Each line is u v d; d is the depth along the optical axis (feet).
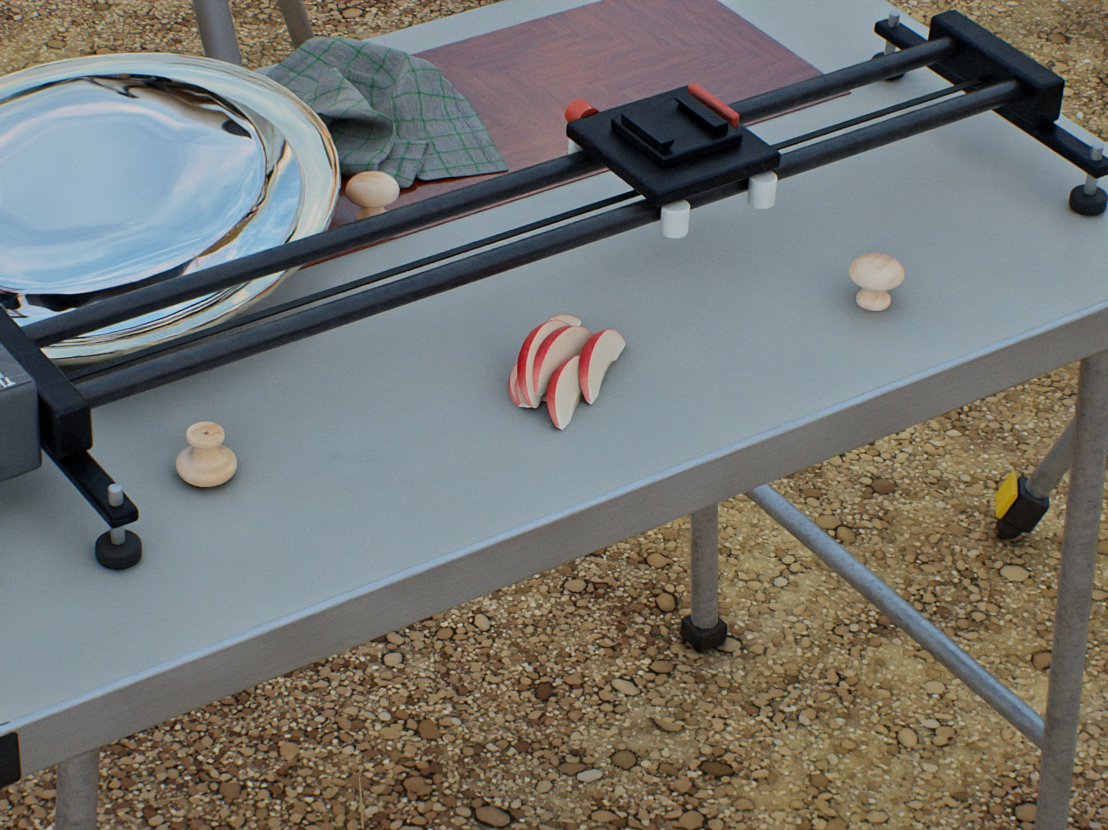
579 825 8.575
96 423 6.041
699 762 8.819
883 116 7.220
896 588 9.538
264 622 5.552
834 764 8.838
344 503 5.860
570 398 6.138
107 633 5.504
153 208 6.317
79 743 5.406
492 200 6.437
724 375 6.283
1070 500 7.195
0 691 5.359
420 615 5.772
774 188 6.491
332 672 9.077
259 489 5.885
